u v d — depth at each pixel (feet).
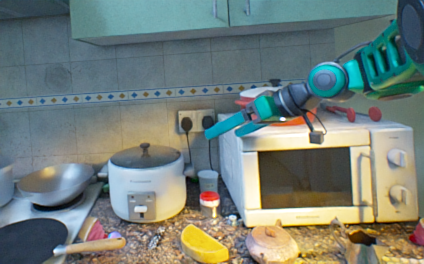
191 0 2.796
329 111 3.321
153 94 3.900
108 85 3.934
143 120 3.918
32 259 2.322
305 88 1.818
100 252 2.429
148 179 2.716
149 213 2.683
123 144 3.943
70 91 3.967
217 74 3.844
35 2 3.100
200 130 3.777
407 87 1.417
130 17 2.835
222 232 2.586
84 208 3.193
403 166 2.356
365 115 2.813
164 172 2.759
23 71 3.999
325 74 1.721
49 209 3.174
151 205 2.679
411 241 2.262
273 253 2.060
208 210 2.841
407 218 2.464
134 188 2.734
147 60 3.894
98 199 3.416
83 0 2.858
